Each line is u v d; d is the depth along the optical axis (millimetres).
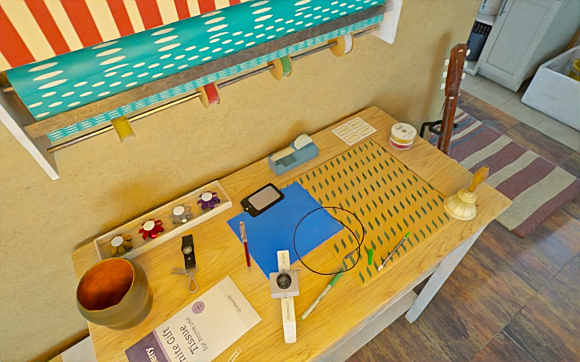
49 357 1052
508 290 1622
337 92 1048
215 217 871
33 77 487
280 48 684
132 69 554
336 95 1054
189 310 705
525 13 2356
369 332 1347
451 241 799
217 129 867
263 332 675
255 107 894
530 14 2333
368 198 895
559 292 1608
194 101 776
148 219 865
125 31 506
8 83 500
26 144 505
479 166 2169
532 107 2571
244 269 770
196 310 703
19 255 764
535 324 1514
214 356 645
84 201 774
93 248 820
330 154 1012
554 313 1543
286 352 649
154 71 576
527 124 2442
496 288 1631
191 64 605
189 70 601
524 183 2061
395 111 1320
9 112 474
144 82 576
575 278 1652
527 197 1988
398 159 988
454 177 934
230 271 767
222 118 854
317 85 977
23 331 919
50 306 918
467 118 2491
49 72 495
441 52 1244
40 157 528
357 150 1019
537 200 1968
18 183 662
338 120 1143
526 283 1643
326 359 1286
